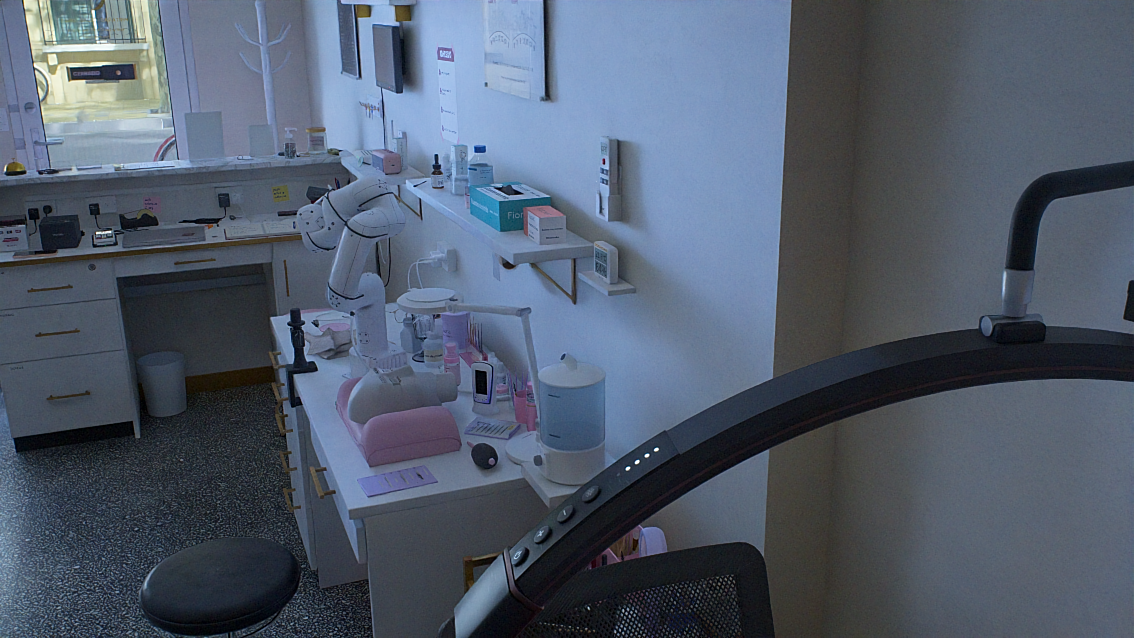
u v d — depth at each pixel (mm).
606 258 1987
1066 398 1190
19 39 5234
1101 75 1092
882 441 1520
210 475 3950
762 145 1501
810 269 1524
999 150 1238
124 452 4159
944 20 1296
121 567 3321
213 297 4695
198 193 4547
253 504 3721
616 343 2101
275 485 3863
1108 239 1110
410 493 2131
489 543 2211
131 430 4312
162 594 2231
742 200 1572
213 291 4687
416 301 2418
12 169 4212
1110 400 1133
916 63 1353
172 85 5553
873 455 1544
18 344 4005
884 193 1446
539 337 2553
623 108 1930
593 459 2061
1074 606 1217
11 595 3173
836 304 1560
